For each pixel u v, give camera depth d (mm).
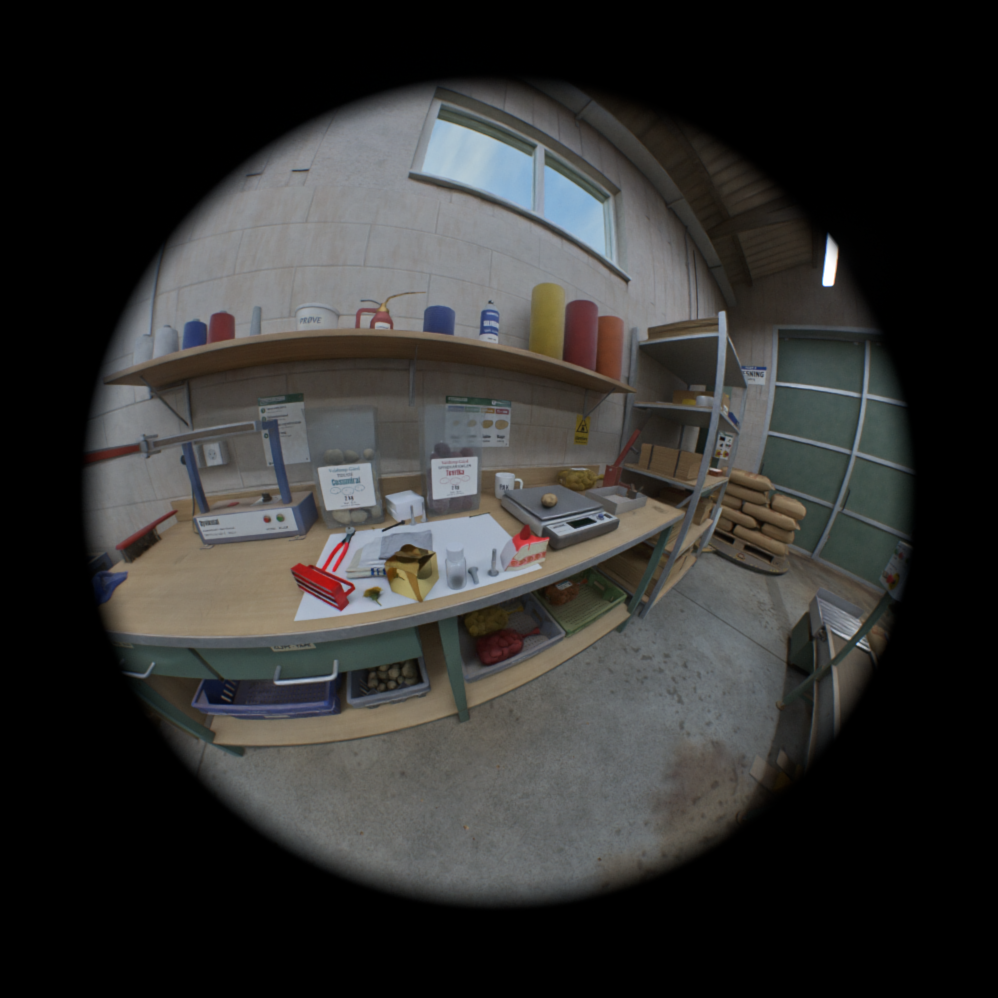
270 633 208
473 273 630
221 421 410
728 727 418
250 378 427
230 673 181
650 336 1033
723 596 1259
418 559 351
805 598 919
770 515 1448
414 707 578
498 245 611
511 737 605
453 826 265
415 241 493
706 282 1396
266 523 412
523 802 356
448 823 273
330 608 287
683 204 710
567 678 871
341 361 565
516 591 404
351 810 235
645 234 851
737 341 1968
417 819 269
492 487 979
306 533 482
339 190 276
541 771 466
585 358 772
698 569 1655
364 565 390
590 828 238
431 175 355
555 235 676
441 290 613
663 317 1192
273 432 377
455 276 610
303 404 549
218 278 224
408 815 276
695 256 1181
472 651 853
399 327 608
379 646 321
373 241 435
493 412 878
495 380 836
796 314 1018
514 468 1007
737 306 1748
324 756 382
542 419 1000
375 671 686
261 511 398
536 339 701
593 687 808
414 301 592
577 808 316
